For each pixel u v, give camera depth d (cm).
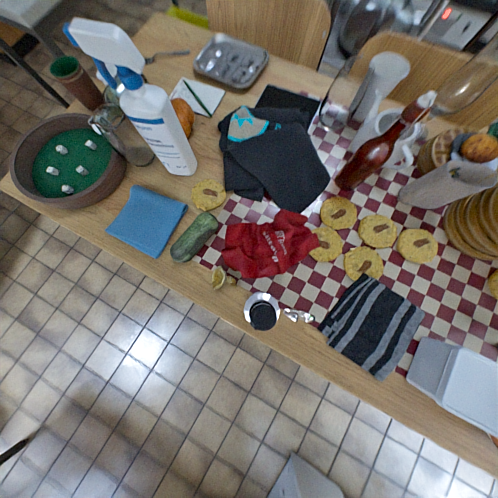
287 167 40.8
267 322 24.5
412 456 92.4
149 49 51.8
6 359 105.8
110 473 93.9
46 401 101.1
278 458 93.5
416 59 43.6
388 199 41.2
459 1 121.7
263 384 100.3
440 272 37.8
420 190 35.9
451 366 28.2
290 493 77.4
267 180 40.3
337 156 43.6
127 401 100.2
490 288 36.7
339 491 87.1
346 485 90.7
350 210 39.7
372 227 38.8
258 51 49.1
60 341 107.1
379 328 34.6
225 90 48.3
